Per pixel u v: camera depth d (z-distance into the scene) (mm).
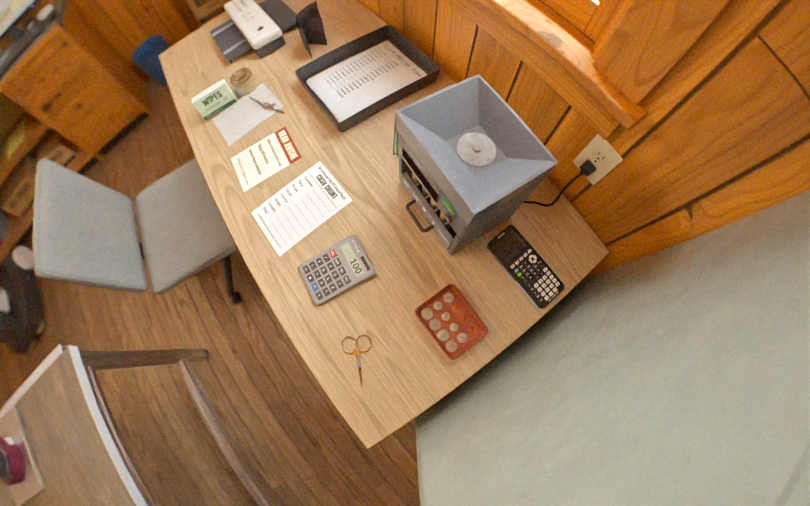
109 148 1590
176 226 977
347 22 866
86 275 654
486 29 558
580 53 423
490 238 685
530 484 245
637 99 386
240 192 709
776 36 170
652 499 138
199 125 764
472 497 283
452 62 757
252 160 731
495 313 644
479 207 430
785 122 214
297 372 1294
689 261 389
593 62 419
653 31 294
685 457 146
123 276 805
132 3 1254
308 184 713
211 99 721
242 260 1418
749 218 314
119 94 1333
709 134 324
